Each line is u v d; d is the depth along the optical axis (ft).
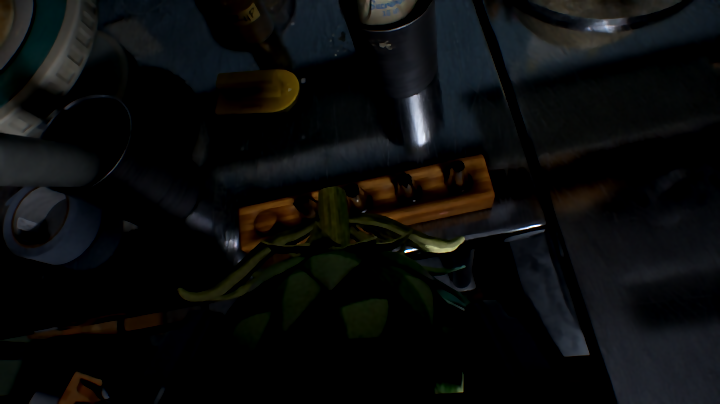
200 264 1.839
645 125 1.689
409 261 0.620
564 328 3.344
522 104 1.815
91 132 1.755
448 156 1.798
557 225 1.633
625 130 1.697
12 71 1.686
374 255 0.628
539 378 0.398
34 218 2.022
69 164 1.338
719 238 1.505
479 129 1.813
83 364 3.678
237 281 0.682
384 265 0.606
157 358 0.441
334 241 0.656
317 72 2.063
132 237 1.946
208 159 2.011
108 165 1.524
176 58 2.261
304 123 1.980
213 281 1.803
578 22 1.887
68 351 3.342
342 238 0.722
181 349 0.452
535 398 0.352
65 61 1.702
